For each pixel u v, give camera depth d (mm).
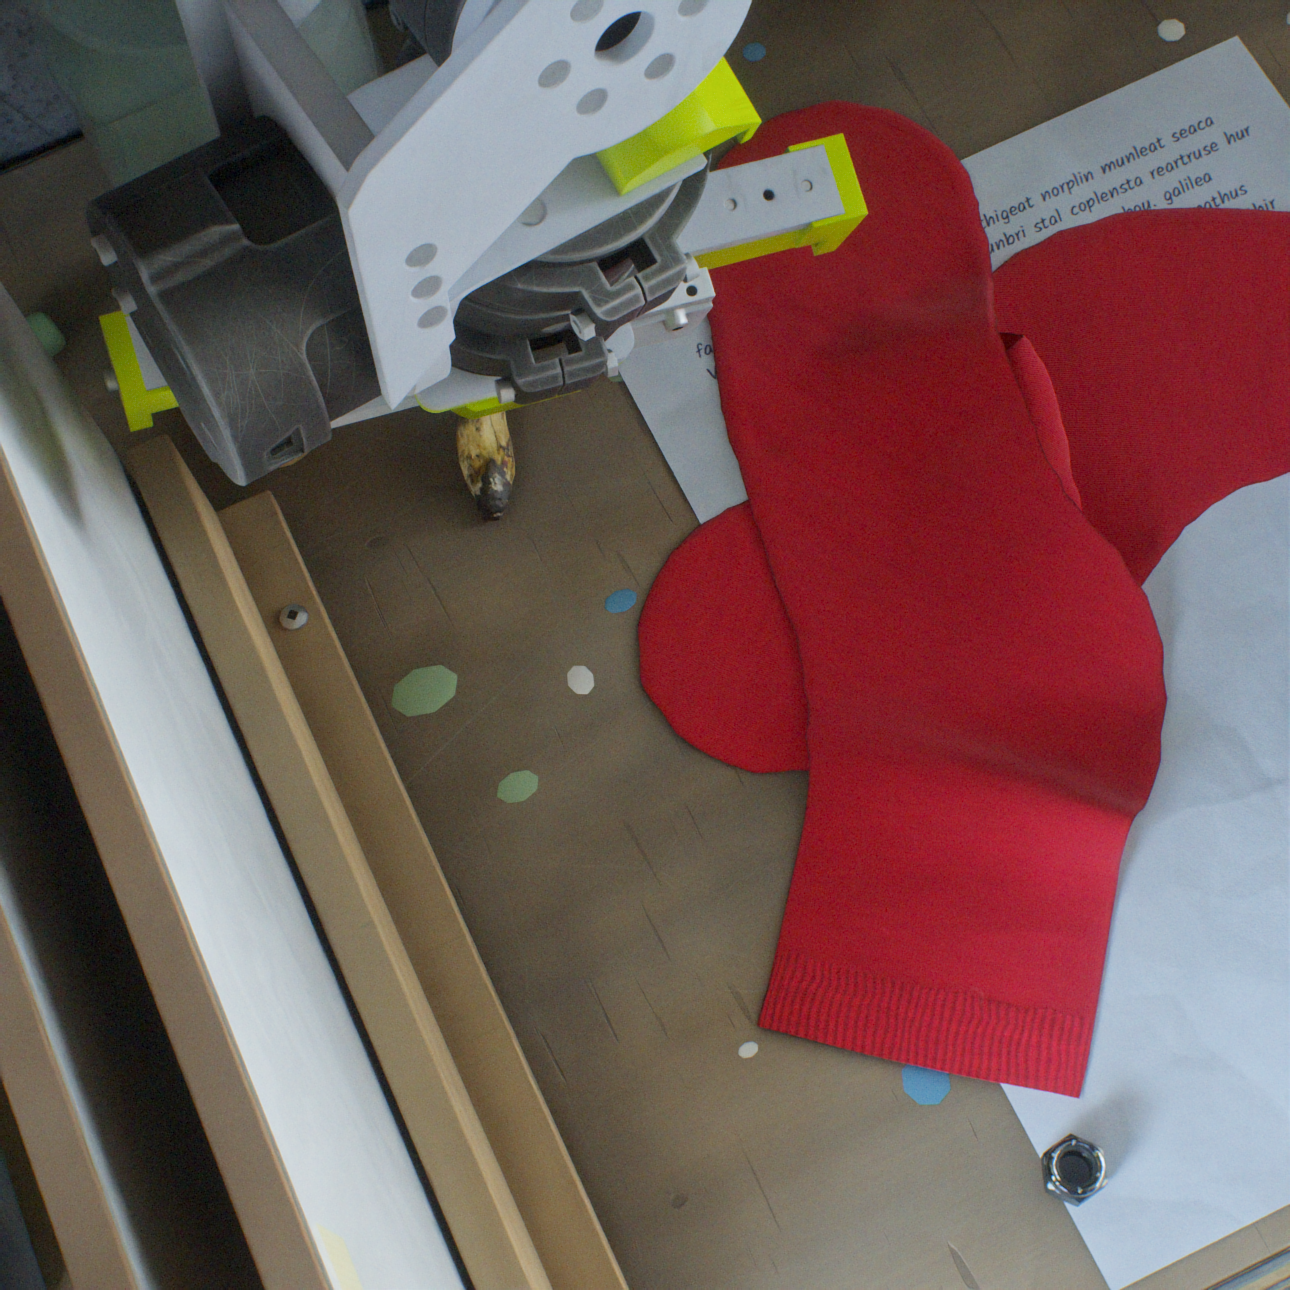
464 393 524
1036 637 582
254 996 379
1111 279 625
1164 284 623
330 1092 417
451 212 388
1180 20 660
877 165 647
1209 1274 525
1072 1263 529
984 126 652
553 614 605
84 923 405
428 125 364
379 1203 413
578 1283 525
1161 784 570
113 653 401
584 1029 561
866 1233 535
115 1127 357
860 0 673
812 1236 536
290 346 411
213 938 364
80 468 480
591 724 592
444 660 602
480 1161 492
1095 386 613
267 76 410
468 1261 483
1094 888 557
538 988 566
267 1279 326
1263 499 598
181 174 417
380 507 622
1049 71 657
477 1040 550
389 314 403
